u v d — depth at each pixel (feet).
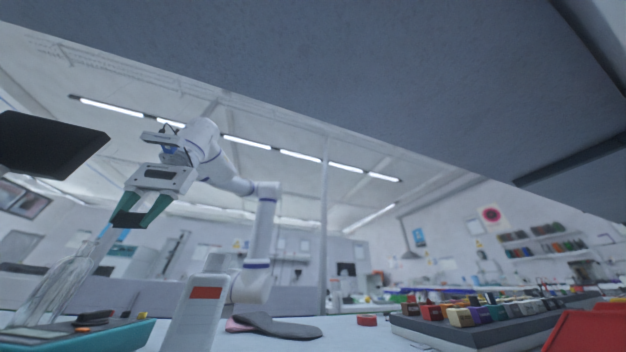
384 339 1.007
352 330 1.195
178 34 0.723
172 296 3.304
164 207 1.216
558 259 8.089
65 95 8.139
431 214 15.867
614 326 0.377
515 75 0.840
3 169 0.628
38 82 7.506
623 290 1.880
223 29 0.710
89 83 7.629
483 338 0.721
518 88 0.897
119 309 2.919
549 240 8.549
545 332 0.872
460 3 0.624
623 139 1.109
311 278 11.344
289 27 0.705
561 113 1.018
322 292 4.403
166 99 8.402
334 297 4.465
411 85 0.907
